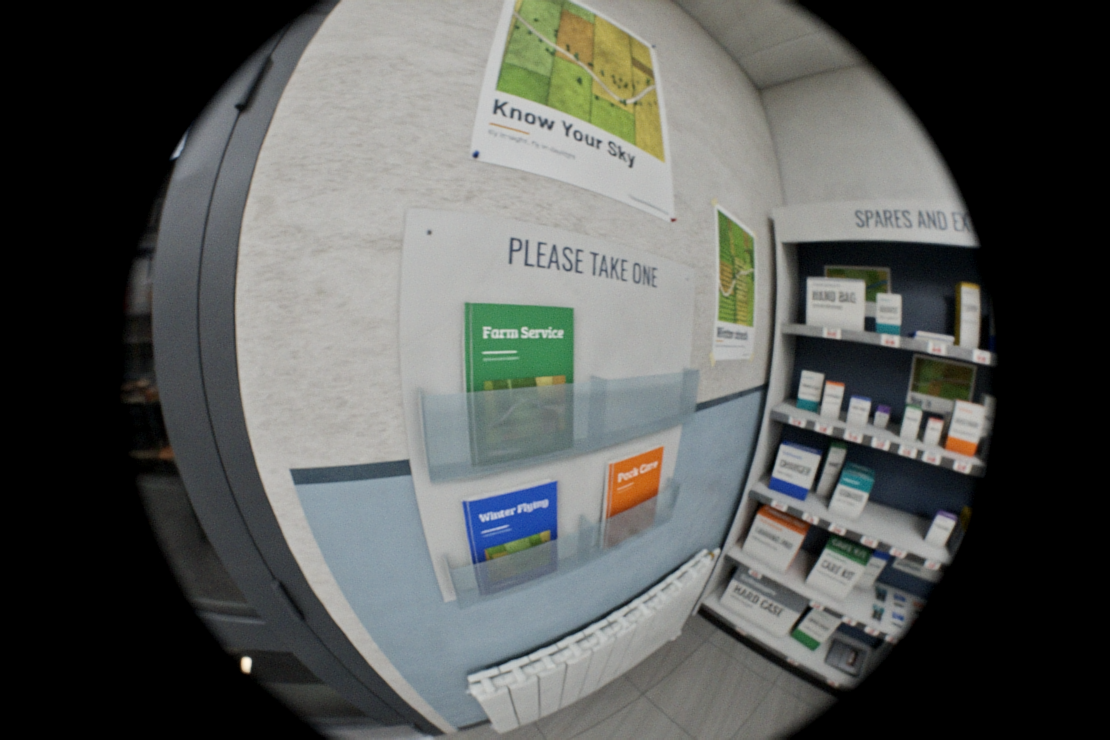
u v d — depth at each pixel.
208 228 0.143
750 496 0.915
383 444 0.310
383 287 0.286
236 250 0.176
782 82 0.680
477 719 0.483
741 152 0.678
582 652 0.485
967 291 0.246
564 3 0.285
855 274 0.705
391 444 0.316
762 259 0.792
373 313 0.285
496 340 0.350
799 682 0.446
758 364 0.855
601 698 0.656
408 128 0.252
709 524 0.885
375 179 0.251
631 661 0.685
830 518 0.628
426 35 0.209
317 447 0.264
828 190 0.726
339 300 0.260
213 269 0.161
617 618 0.590
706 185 0.571
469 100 0.279
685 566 0.761
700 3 0.411
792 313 0.907
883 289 0.607
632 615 0.600
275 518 0.231
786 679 0.497
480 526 0.375
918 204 0.297
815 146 0.701
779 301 0.812
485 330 0.341
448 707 0.413
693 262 0.567
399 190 0.270
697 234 0.566
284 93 0.141
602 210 0.423
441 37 0.221
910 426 0.439
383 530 0.317
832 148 0.634
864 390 0.712
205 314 0.163
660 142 0.471
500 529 0.392
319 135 0.194
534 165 0.350
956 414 0.286
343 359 0.273
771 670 0.583
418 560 0.348
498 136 0.314
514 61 0.289
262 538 0.216
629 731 0.477
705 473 0.755
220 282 0.170
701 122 0.546
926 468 0.433
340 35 0.141
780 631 0.682
